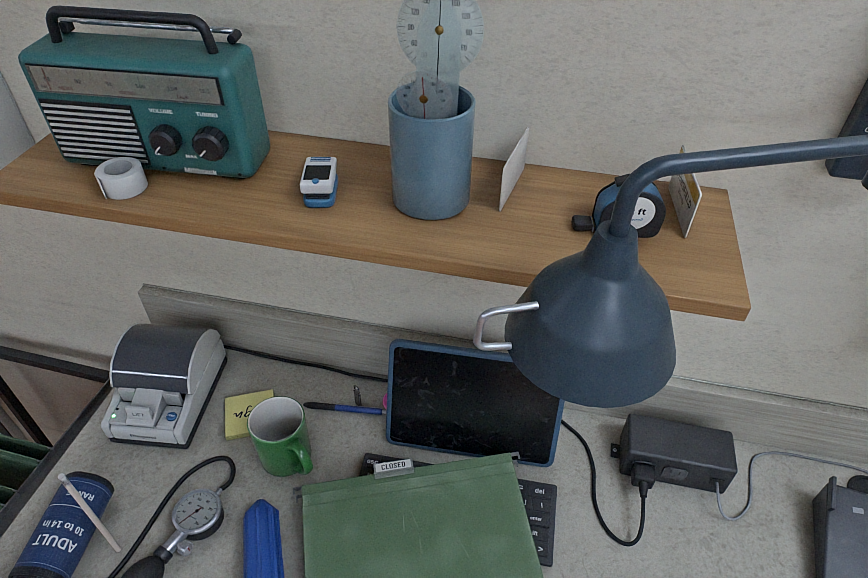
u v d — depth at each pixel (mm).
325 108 754
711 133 672
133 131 666
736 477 925
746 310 573
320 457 938
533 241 635
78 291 1119
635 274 421
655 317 429
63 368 1183
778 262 763
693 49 618
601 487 910
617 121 685
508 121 714
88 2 727
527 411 890
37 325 1226
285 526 860
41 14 751
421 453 946
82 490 825
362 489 860
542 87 678
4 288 1163
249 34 710
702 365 908
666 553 840
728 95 641
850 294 772
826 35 584
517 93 689
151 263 1022
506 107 703
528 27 638
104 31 748
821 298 785
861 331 806
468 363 873
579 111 687
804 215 713
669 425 913
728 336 860
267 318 1019
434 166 610
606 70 650
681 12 598
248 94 656
